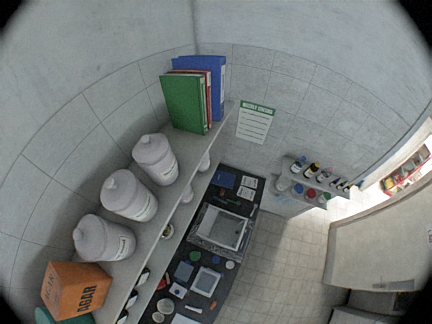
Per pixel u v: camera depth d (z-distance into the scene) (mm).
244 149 987
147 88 379
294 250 1401
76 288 97
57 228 175
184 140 488
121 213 221
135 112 374
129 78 296
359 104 338
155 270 413
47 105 122
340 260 930
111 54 210
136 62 289
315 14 192
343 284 649
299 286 1062
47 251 129
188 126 491
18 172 80
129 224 304
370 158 458
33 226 106
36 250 97
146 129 453
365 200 1611
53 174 168
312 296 909
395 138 265
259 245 1515
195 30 437
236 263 750
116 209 205
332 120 487
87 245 149
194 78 316
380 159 403
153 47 315
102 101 250
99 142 284
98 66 197
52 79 109
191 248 825
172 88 370
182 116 459
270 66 461
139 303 308
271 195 1367
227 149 1075
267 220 1718
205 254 799
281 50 384
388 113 241
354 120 405
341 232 1168
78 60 143
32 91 78
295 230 1575
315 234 1481
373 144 396
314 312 727
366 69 216
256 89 586
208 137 493
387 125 275
